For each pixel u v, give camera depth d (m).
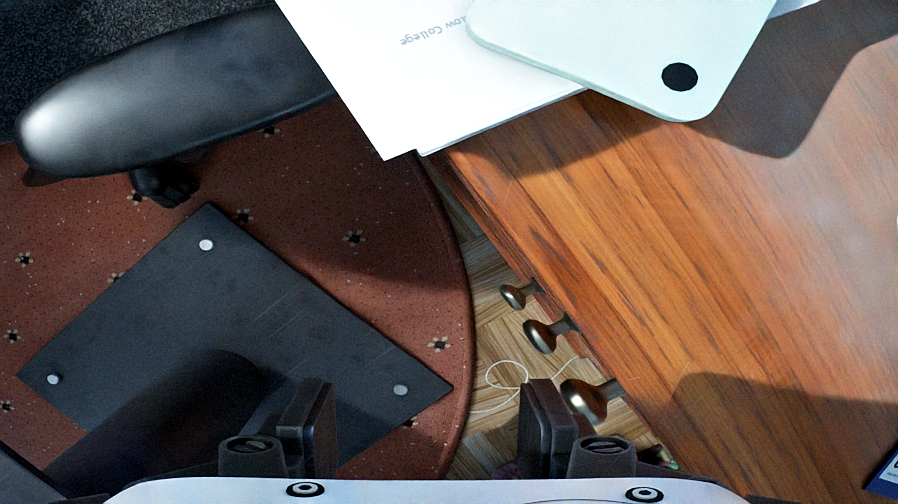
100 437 0.622
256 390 0.939
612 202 0.227
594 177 0.225
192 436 0.698
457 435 1.020
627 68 0.179
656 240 0.229
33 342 0.991
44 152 0.389
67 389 0.989
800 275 0.232
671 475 0.132
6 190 0.949
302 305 0.970
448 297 0.985
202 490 0.102
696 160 0.225
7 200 0.952
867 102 0.221
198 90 0.386
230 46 0.383
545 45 0.178
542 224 0.228
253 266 0.959
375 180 0.956
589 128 0.222
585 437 0.143
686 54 0.179
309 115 0.939
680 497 0.099
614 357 0.236
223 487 0.103
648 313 0.233
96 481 0.530
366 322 0.982
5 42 0.508
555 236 0.228
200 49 0.383
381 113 0.190
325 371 0.987
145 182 0.857
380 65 0.187
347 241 0.970
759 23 0.177
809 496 0.248
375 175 0.955
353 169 0.953
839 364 0.238
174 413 0.718
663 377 0.238
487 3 0.176
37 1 0.503
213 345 0.978
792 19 0.216
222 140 0.401
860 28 0.217
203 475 0.131
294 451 0.144
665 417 0.240
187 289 0.964
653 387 0.238
